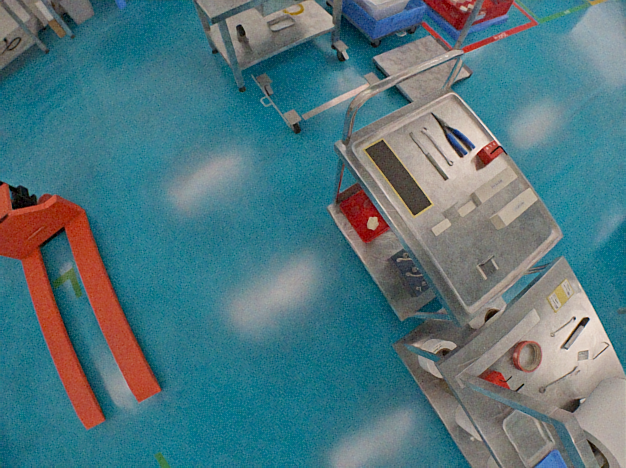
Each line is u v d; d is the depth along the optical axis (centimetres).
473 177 81.1
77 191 163.9
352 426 133.5
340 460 129.3
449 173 81.4
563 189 161.7
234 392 137.9
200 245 155.3
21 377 136.2
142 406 135.2
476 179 81.0
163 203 161.0
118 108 177.7
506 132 170.8
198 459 129.0
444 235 77.2
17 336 142.2
